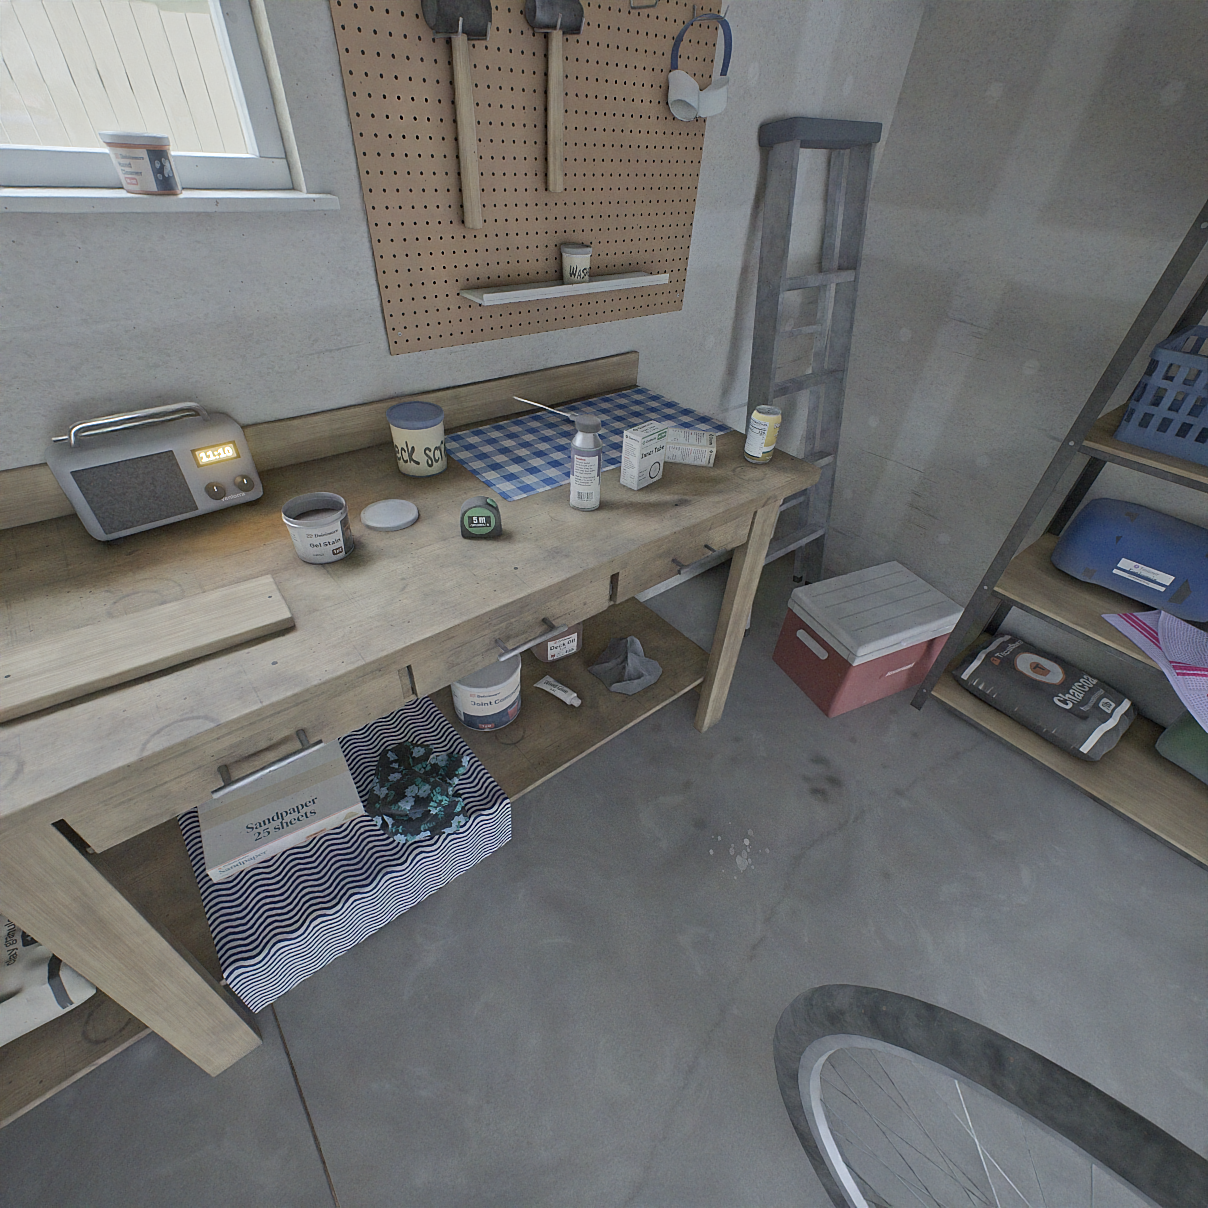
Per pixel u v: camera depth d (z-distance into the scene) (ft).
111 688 2.464
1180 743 5.549
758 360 5.895
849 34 5.219
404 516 3.561
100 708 2.383
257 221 3.325
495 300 3.995
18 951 3.430
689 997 4.326
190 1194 3.458
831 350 6.618
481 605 3.000
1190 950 4.808
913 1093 3.983
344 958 4.403
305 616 2.865
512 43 3.593
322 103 3.246
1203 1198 1.389
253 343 3.603
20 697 2.328
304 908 3.938
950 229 6.050
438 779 4.669
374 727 5.102
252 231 3.333
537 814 5.374
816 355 6.665
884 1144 3.778
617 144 4.319
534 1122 3.757
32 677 2.407
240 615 2.754
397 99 3.380
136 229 3.048
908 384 6.888
